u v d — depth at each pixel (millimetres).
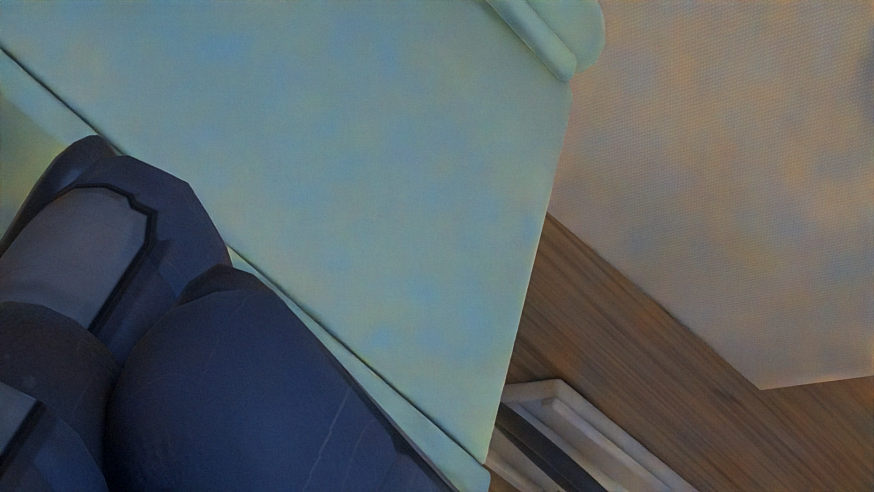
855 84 432
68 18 339
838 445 583
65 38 339
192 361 123
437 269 399
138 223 144
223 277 132
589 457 641
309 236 375
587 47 425
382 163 389
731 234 503
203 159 358
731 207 492
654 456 635
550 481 660
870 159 453
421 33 397
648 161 489
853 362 536
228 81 363
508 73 414
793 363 549
